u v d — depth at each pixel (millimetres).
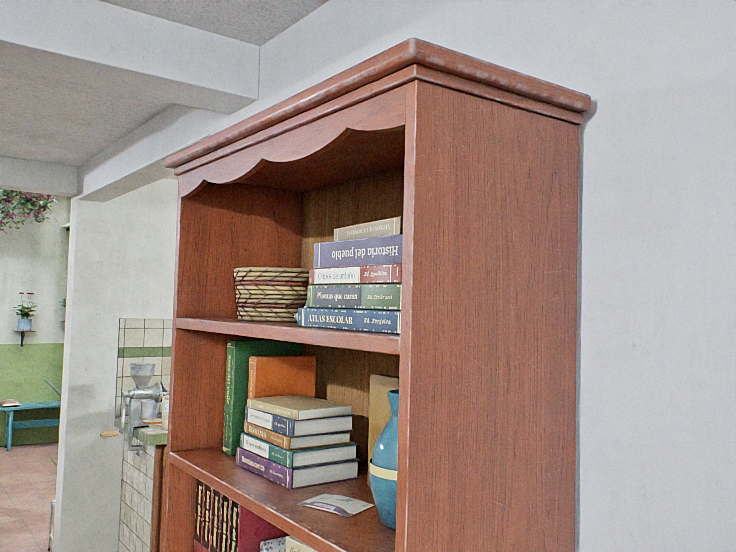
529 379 886
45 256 7207
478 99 841
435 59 772
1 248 6968
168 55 1712
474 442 824
